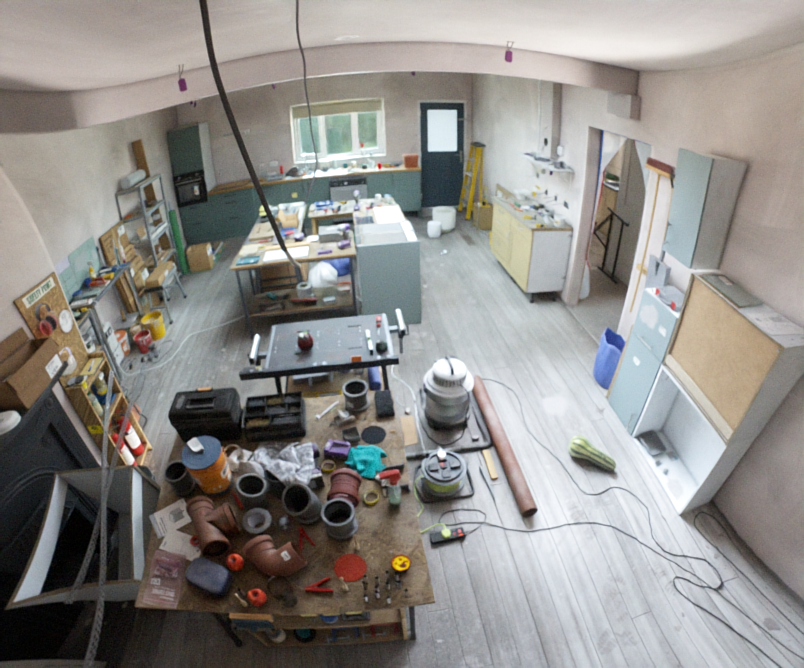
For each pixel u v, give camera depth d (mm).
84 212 3392
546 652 1669
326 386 2855
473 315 4411
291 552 1383
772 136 1609
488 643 1759
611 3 960
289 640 1737
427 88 6272
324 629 1810
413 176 6644
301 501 1691
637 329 2739
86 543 2064
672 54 1612
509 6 1109
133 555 1427
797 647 1580
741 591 1763
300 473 1747
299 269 4698
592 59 2271
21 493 1535
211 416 1883
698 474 2406
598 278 5147
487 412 3084
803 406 1612
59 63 1373
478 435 3030
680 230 2141
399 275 3999
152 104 2130
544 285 4474
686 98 2060
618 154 6298
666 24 1135
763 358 1564
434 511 2509
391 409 2149
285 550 1392
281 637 1702
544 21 1292
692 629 1638
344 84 6042
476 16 1329
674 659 1542
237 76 2168
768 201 1677
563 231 4121
